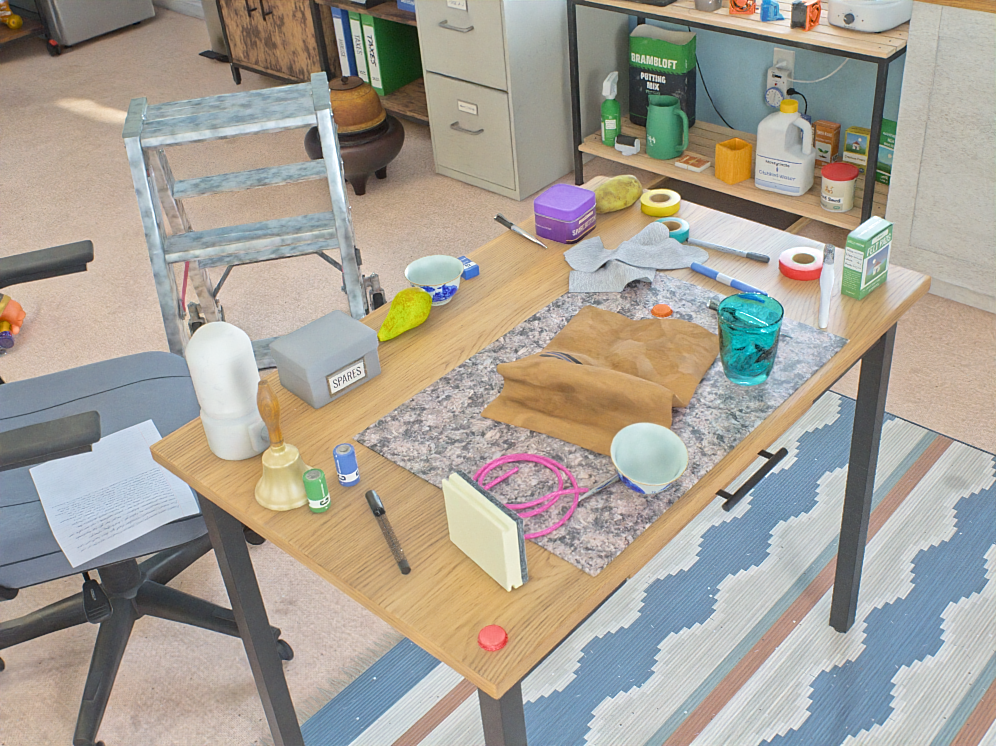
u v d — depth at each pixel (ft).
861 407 5.862
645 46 11.446
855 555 6.403
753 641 6.825
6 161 13.826
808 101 11.158
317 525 4.371
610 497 4.349
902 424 8.353
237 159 13.298
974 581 7.064
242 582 5.285
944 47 8.470
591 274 5.696
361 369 5.070
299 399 5.057
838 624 6.775
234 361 4.489
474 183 12.162
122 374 6.957
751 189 10.622
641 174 12.096
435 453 4.655
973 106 8.534
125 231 12.016
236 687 6.888
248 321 10.328
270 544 7.894
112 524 5.867
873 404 5.799
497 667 3.734
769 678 6.593
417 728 6.514
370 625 7.206
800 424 8.451
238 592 5.289
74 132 14.408
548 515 4.296
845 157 10.695
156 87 15.490
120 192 12.823
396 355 5.278
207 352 4.462
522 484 4.453
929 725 6.246
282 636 7.192
